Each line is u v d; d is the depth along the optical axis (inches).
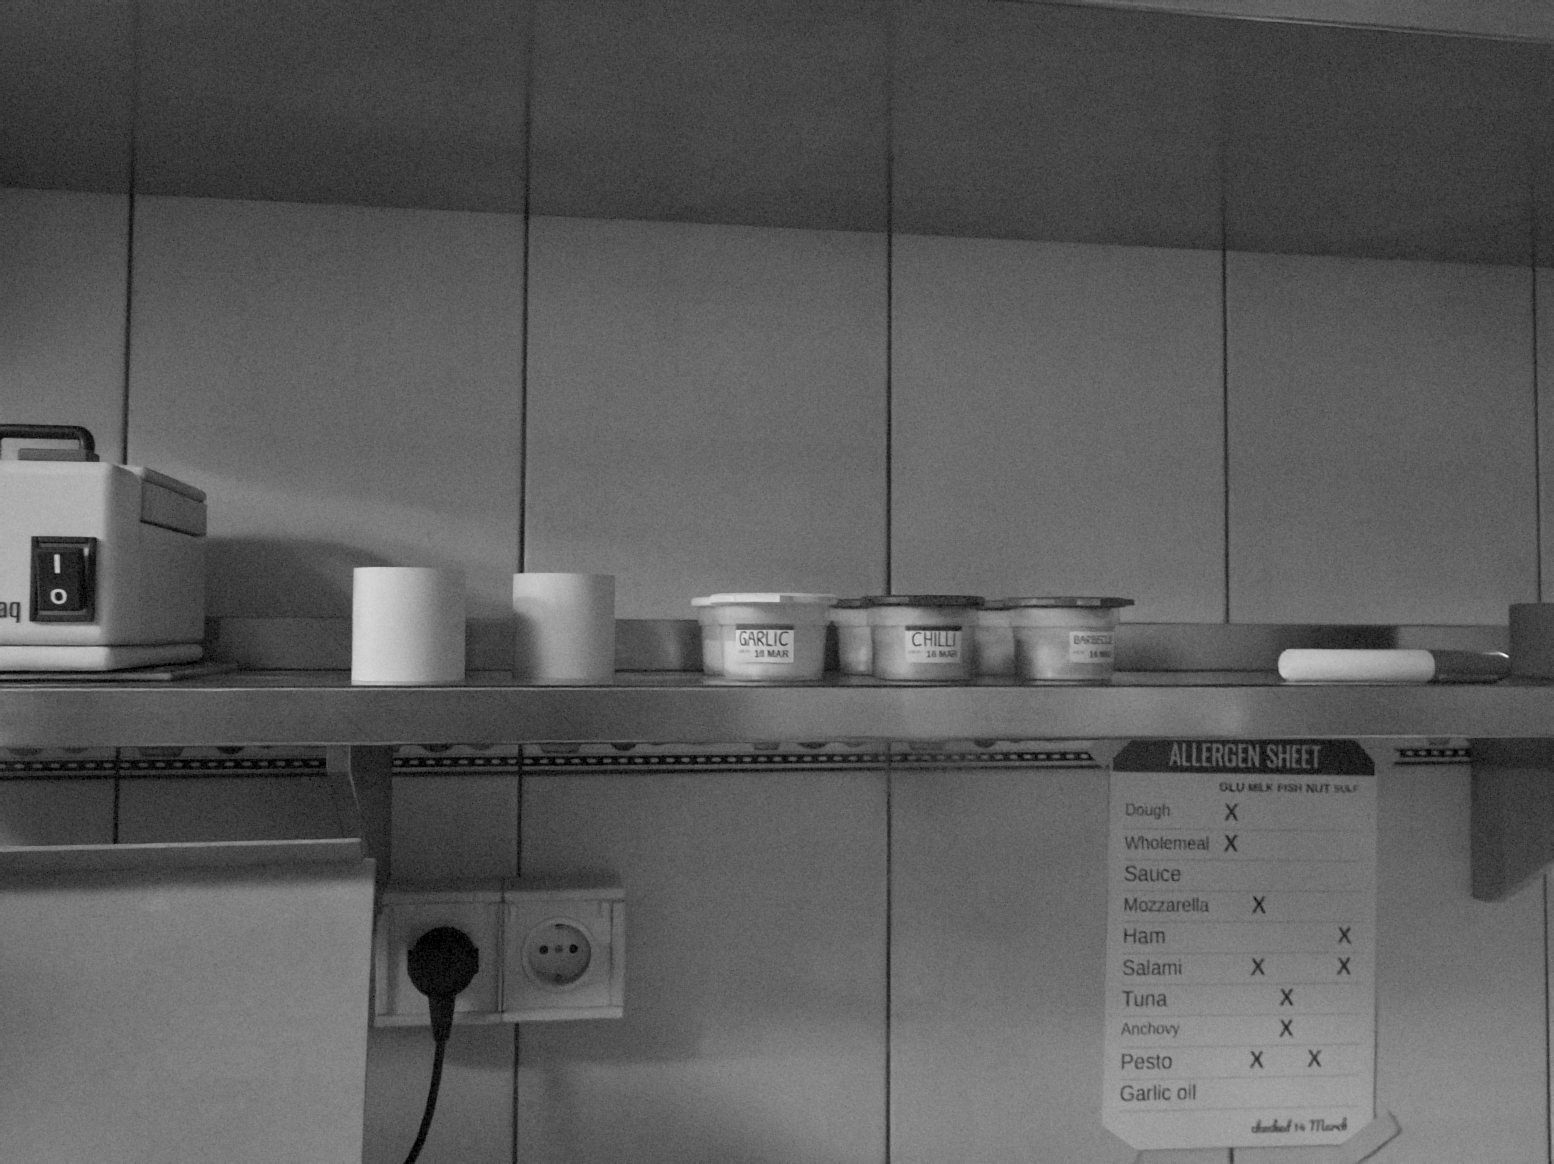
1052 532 39.49
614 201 36.10
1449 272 41.81
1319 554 40.77
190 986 26.42
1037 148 31.97
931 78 27.96
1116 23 25.39
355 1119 25.80
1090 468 39.75
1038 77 27.88
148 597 29.36
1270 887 40.02
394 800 36.32
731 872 37.65
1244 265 40.76
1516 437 41.94
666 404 37.89
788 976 37.78
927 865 38.52
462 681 28.82
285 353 36.35
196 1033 26.03
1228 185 34.54
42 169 33.83
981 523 39.16
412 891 34.52
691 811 37.54
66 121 30.61
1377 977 40.52
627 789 37.30
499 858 36.68
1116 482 39.85
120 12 25.17
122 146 32.18
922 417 39.02
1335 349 41.12
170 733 26.20
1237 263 40.73
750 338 38.34
